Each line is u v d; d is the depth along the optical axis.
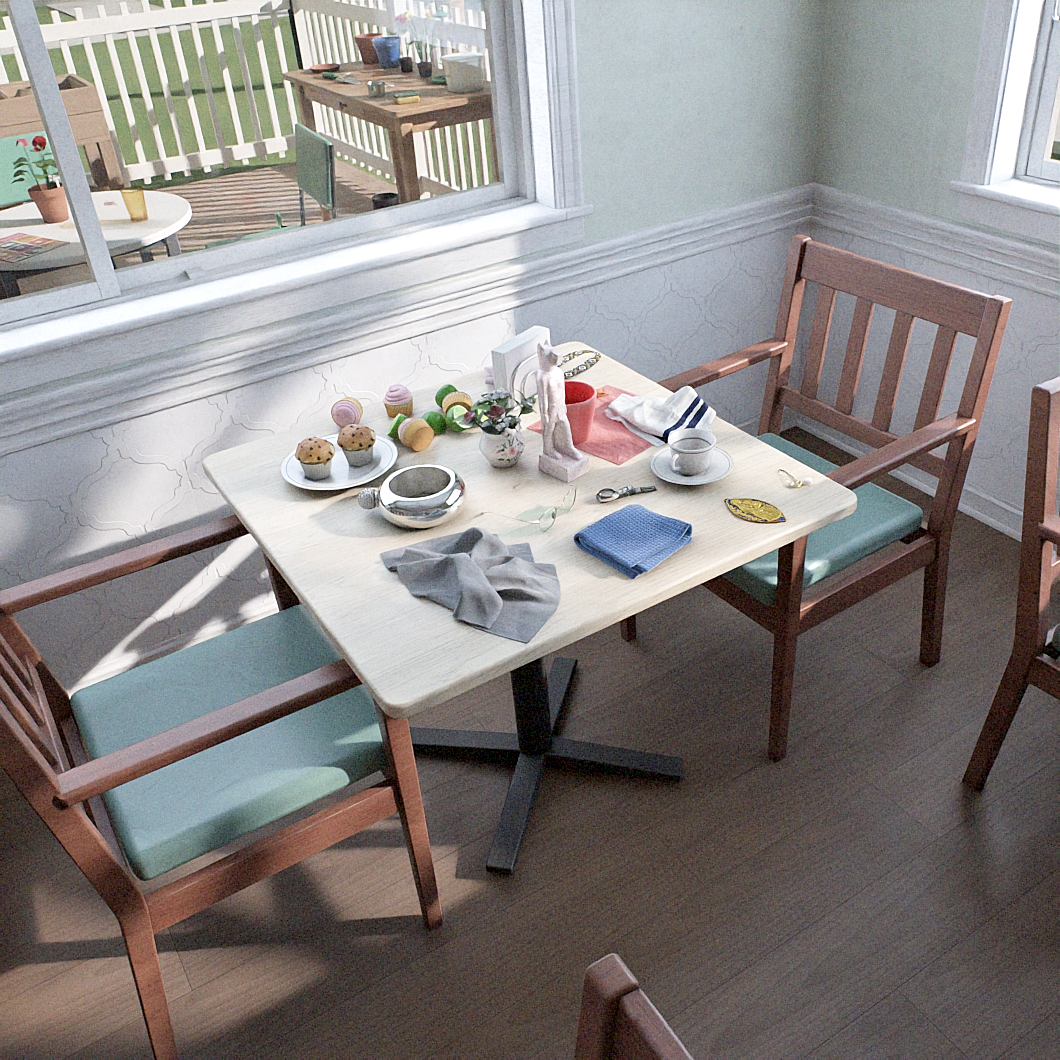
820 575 2.145
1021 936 1.908
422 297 2.575
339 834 1.753
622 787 2.265
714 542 1.721
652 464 1.909
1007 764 2.254
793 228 3.184
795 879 2.041
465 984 1.895
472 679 1.486
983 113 2.575
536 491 1.890
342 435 1.961
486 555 1.695
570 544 1.741
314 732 1.802
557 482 1.856
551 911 2.013
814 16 2.879
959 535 2.977
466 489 1.844
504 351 2.103
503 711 2.486
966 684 2.468
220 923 2.036
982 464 2.970
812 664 2.559
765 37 2.822
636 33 2.606
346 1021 1.849
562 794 2.259
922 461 2.282
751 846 2.113
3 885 2.145
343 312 2.485
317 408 2.582
